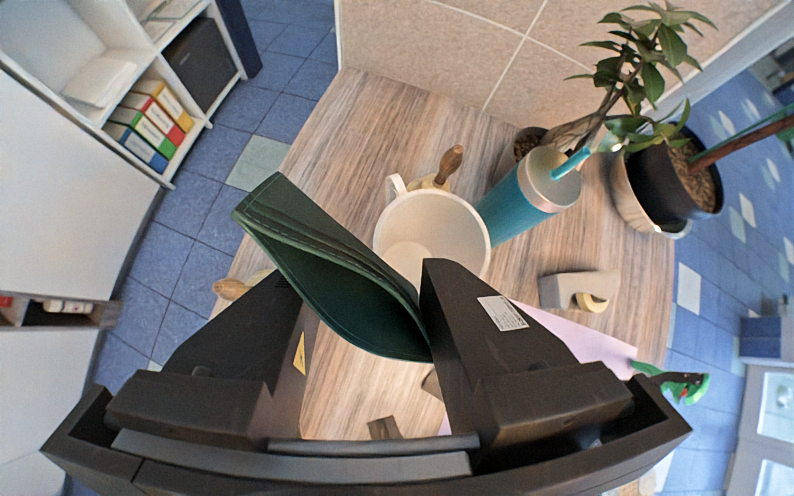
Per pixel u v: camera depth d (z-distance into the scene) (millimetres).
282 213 92
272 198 98
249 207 80
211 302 1088
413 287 167
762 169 1846
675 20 120
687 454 1087
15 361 526
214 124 1271
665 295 467
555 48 323
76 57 636
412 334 123
